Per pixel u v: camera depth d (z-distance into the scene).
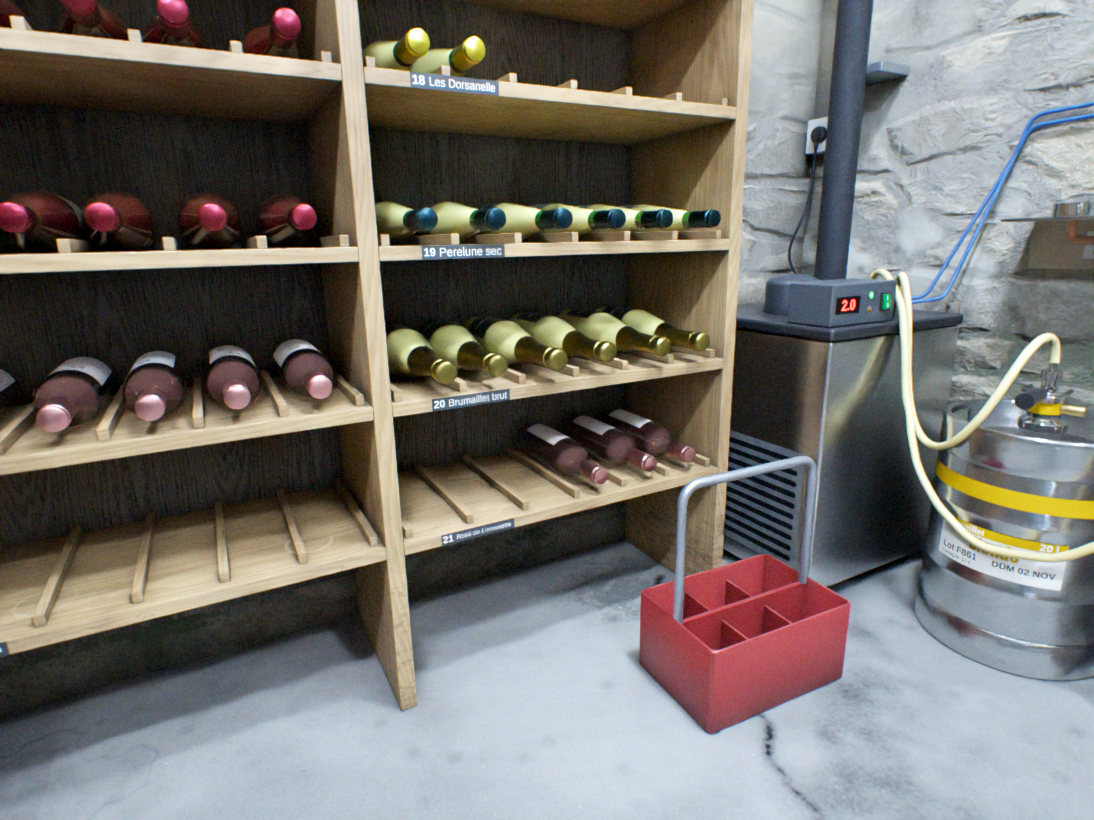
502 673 1.123
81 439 0.776
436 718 1.019
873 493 1.323
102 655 1.101
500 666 1.142
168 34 0.744
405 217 0.902
